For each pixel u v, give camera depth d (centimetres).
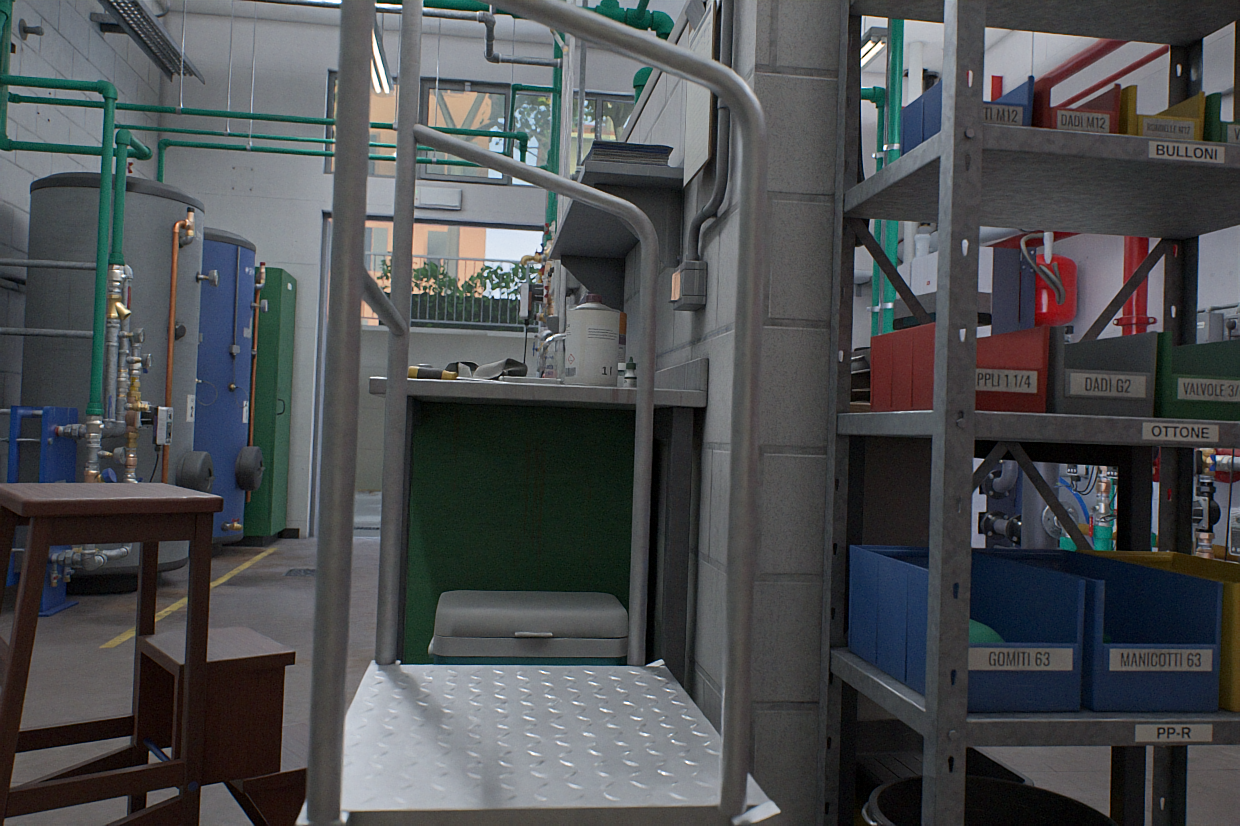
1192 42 162.8
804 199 158.0
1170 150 120.9
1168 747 162.1
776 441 156.6
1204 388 124.8
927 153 124.7
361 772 91.4
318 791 79.6
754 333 85.3
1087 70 583.9
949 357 116.3
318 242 697.8
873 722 214.5
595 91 729.9
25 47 485.9
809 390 157.5
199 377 565.7
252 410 626.3
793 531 156.7
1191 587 129.2
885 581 138.7
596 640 188.6
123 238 450.6
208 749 156.0
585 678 129.1
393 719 108.2
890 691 129.4
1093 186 132.5
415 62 134.8
